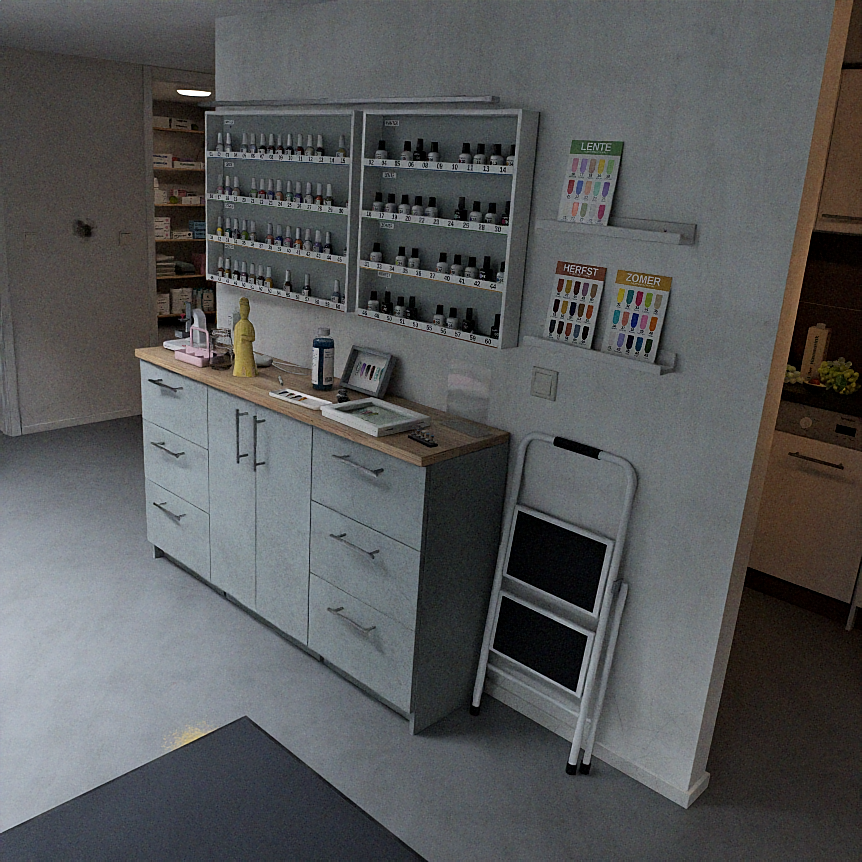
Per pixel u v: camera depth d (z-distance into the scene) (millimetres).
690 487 2002
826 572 3108
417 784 2185
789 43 1670
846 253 3415
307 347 2935
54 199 4457
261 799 2086
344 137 2611
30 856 1858
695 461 1981
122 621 2855
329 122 2647
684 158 1868
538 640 2303
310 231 2804
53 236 4504
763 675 2783
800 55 1660
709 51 1785
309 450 2445
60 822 1962
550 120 2093
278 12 2736
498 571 2387
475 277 2301
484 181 2262
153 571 3216
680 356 1961
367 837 1989
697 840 2048
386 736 2365
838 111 3025
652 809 2145
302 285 2884
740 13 1726
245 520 2757
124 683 2519
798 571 3182
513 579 2353
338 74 2591
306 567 2560
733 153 1790
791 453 3082
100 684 2505
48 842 1901
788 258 1749
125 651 2683
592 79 1991
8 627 2767
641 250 1983
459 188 2326
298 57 2706
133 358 5035
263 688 2545
